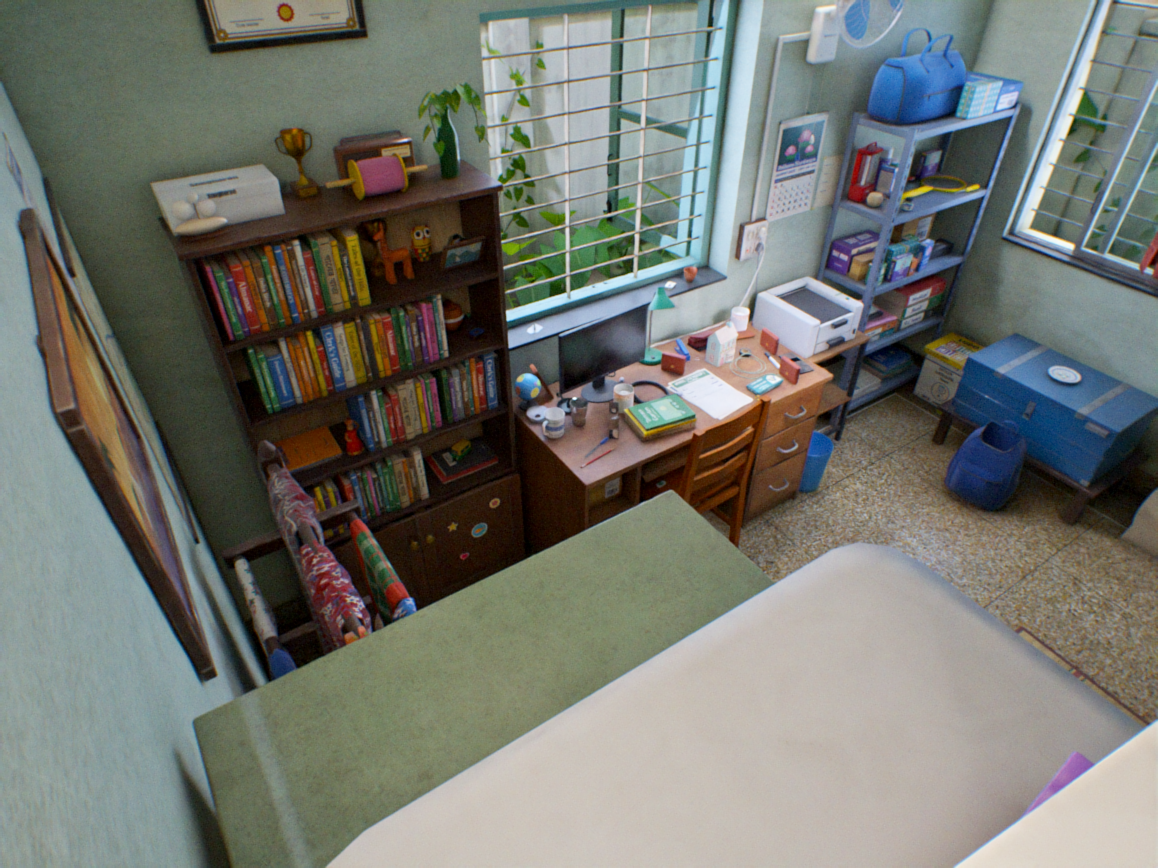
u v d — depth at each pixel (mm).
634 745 371
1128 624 3096
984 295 4080
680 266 3480
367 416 2451
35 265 872
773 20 2851
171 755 558
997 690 398
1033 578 3289
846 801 350
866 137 3532
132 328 2131
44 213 1405
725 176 3260
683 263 3506
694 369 3220
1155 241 3218
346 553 2646
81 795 335
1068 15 3300
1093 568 3339
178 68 1870
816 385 3163
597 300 3274
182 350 2243
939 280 4066
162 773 506
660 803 349
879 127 3282
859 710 388
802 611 438
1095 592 3230
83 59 1756
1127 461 3563
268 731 587
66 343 843
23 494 445
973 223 3887
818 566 474
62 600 435
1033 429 3531
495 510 2989
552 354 3118
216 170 2039
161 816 458
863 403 4205
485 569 3149
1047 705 391
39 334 754
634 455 2754
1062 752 371
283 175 2144
